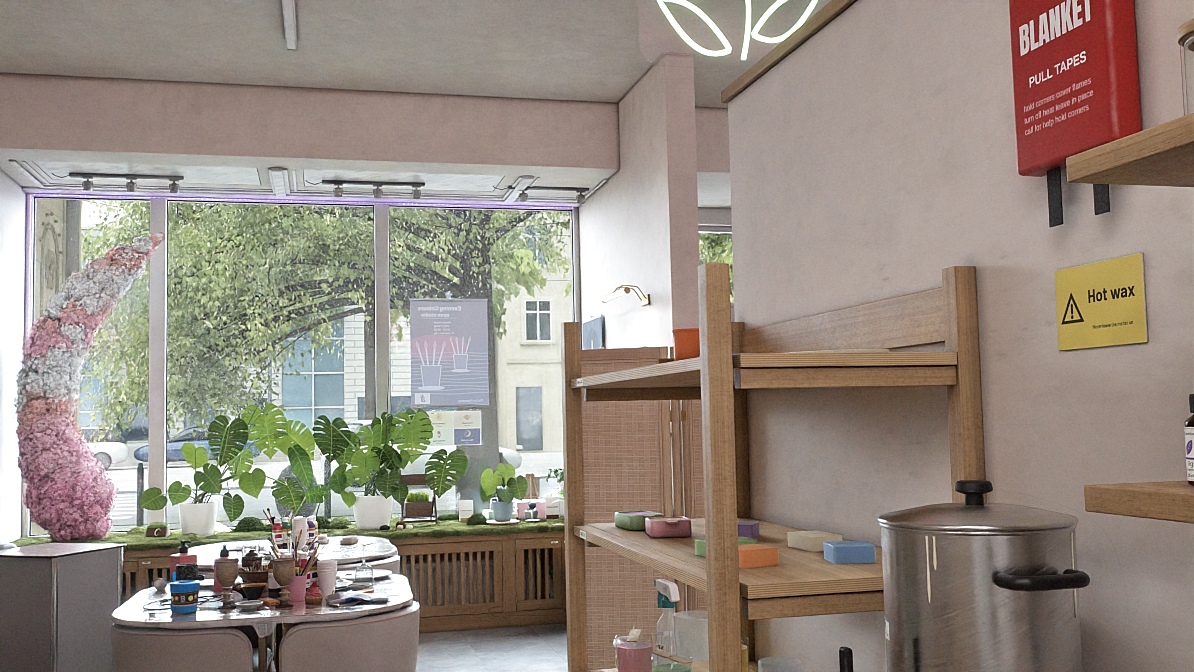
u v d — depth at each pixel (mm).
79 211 8884
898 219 1739
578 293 8640
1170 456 1184
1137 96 1217
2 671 4634
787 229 2152
